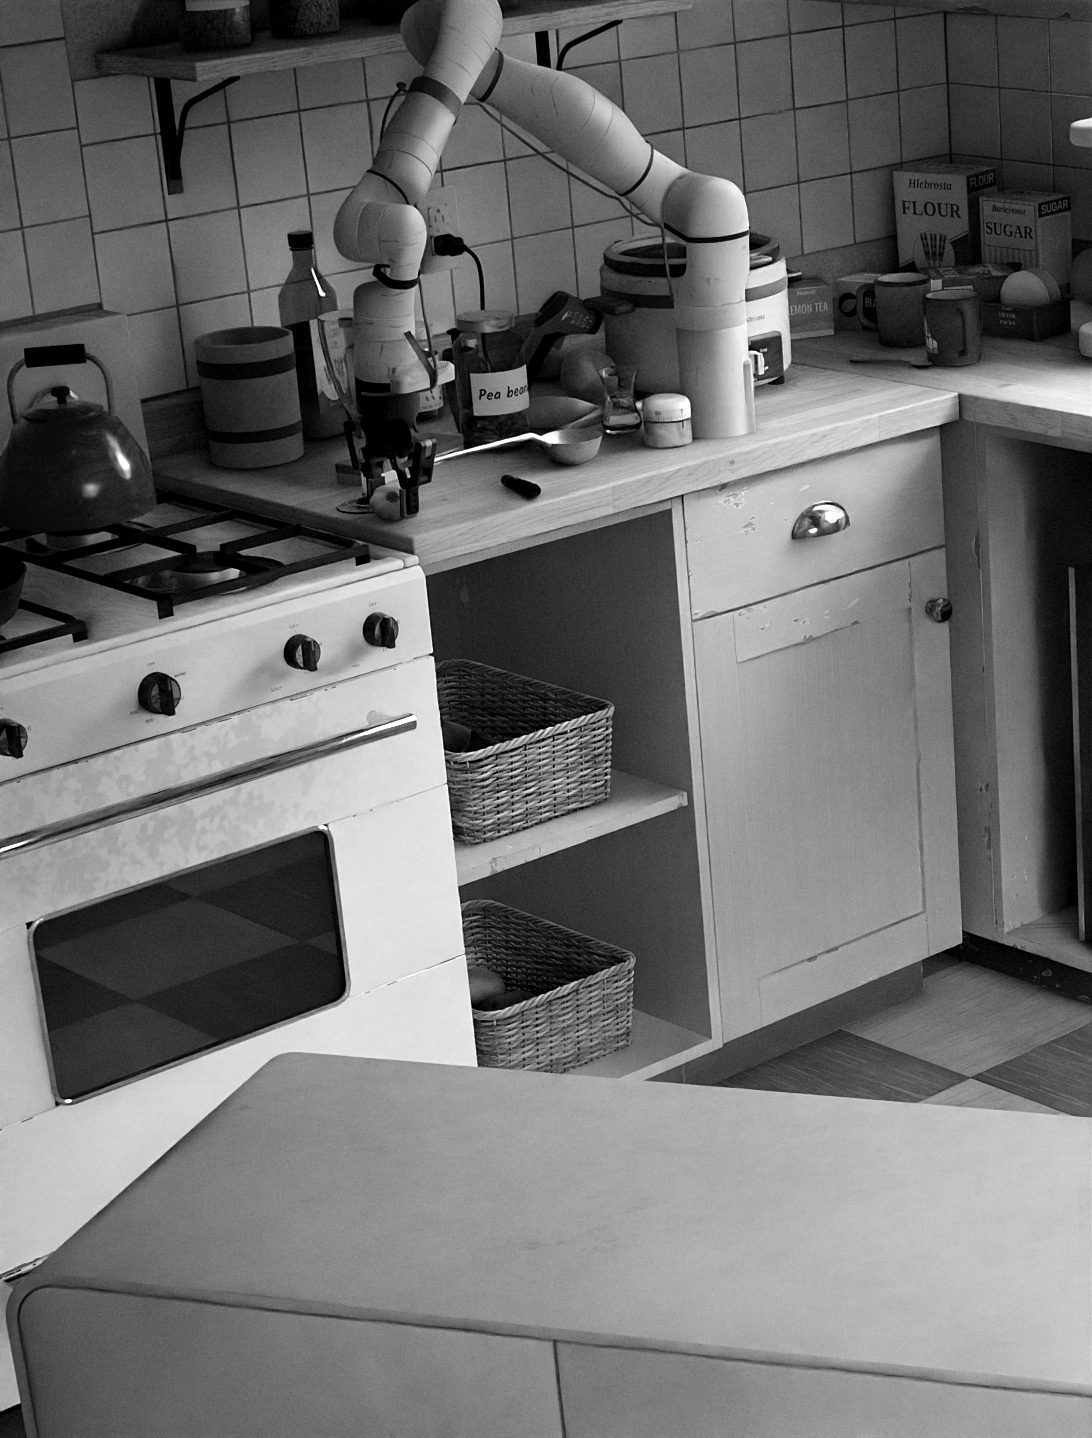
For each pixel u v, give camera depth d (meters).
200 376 4.132
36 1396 2.222
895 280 4.712
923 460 4.405
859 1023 4.712
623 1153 2.316
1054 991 4.794
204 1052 3.727
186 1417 2.193
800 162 4.928
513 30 4.215
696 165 4.783
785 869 4.418
